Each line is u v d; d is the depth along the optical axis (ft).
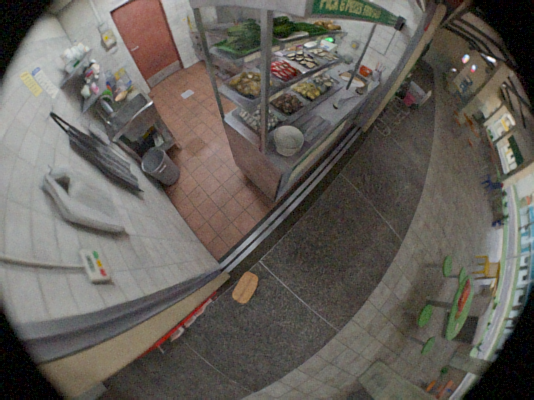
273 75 2.809
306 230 5.538
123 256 1.560
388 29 2.429
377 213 5.696
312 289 4.899
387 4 1.604
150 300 1.409
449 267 3.405
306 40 2.091
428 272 4.710
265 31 1.008
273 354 4.083
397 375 1.965
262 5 0.751
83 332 0.399
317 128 3.447
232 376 3.658
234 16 5.979
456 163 6.788
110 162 2.421
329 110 3.664
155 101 7.735
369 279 4.904
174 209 5.496
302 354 4.047
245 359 3.994
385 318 4.280
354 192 5.967
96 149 2.001
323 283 4.953
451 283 4.233
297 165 3.680
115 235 1.673
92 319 0.536
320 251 5.307
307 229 5.548
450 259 3.505
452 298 3.865
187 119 7.095
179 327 1.403
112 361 0.385
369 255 5.197
